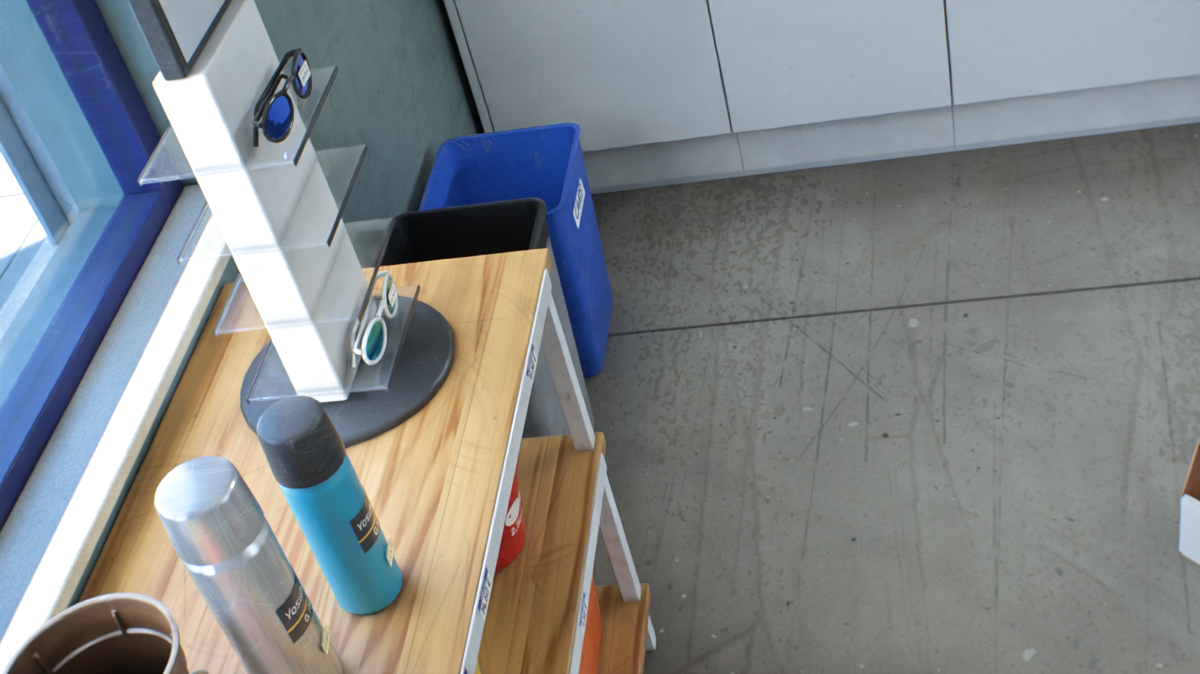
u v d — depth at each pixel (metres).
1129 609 2.166
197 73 1.408
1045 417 2.486
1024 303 2.708
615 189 3.265
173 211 1.992
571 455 2.025
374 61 2.582
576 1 2.906
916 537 2.353
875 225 2.976
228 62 1.454
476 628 1.425
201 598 1.519
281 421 1.323
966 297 2.755
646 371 2.794
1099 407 2.476
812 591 2.317
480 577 1.460
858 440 2.540
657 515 2.510
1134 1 2.779
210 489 1.222
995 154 3.067
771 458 2.553
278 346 1.621
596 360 2.792
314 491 1.344
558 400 2.440
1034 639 2.163
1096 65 2.873
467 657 1.391
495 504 1.533
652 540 2.470
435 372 1.691
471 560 1.476
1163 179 2.888
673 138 3.087
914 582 2.287
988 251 2.840
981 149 3.090
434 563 1.484
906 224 2.957
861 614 2.264
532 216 2.458
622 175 3.241
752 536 2.429
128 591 1.550
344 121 2.420
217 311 1.902
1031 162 3.020
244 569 1.251
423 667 1.387
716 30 2.913
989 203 2.949
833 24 2.877
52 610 1.466
